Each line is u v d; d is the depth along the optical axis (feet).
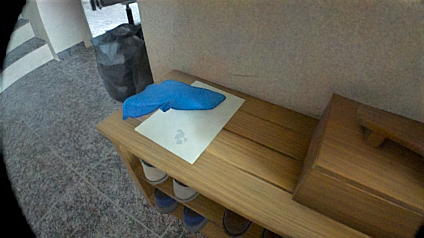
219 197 1.116
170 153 1.319
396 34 1.052
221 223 1.532
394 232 0.839
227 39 1.648
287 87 1.649
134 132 1.438
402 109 1.280
